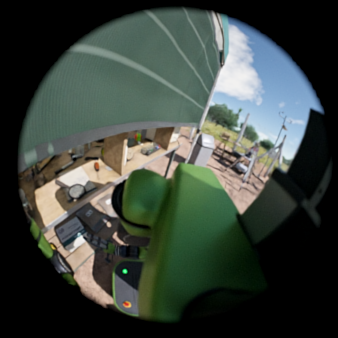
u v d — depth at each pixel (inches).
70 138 6.08
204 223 5.12
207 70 28.19
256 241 4.13
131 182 7.24
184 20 7.19
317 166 1.99
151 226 6.77
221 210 6.28
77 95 5.19
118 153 19.40
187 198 6.46
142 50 7.64
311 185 2.22
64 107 4.63
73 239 17.40
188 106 28.96
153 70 11.23
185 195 6.64
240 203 78.71
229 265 3.14
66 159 18.19
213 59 26.26
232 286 2.19
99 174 19.25
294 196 2.90
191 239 4.15
